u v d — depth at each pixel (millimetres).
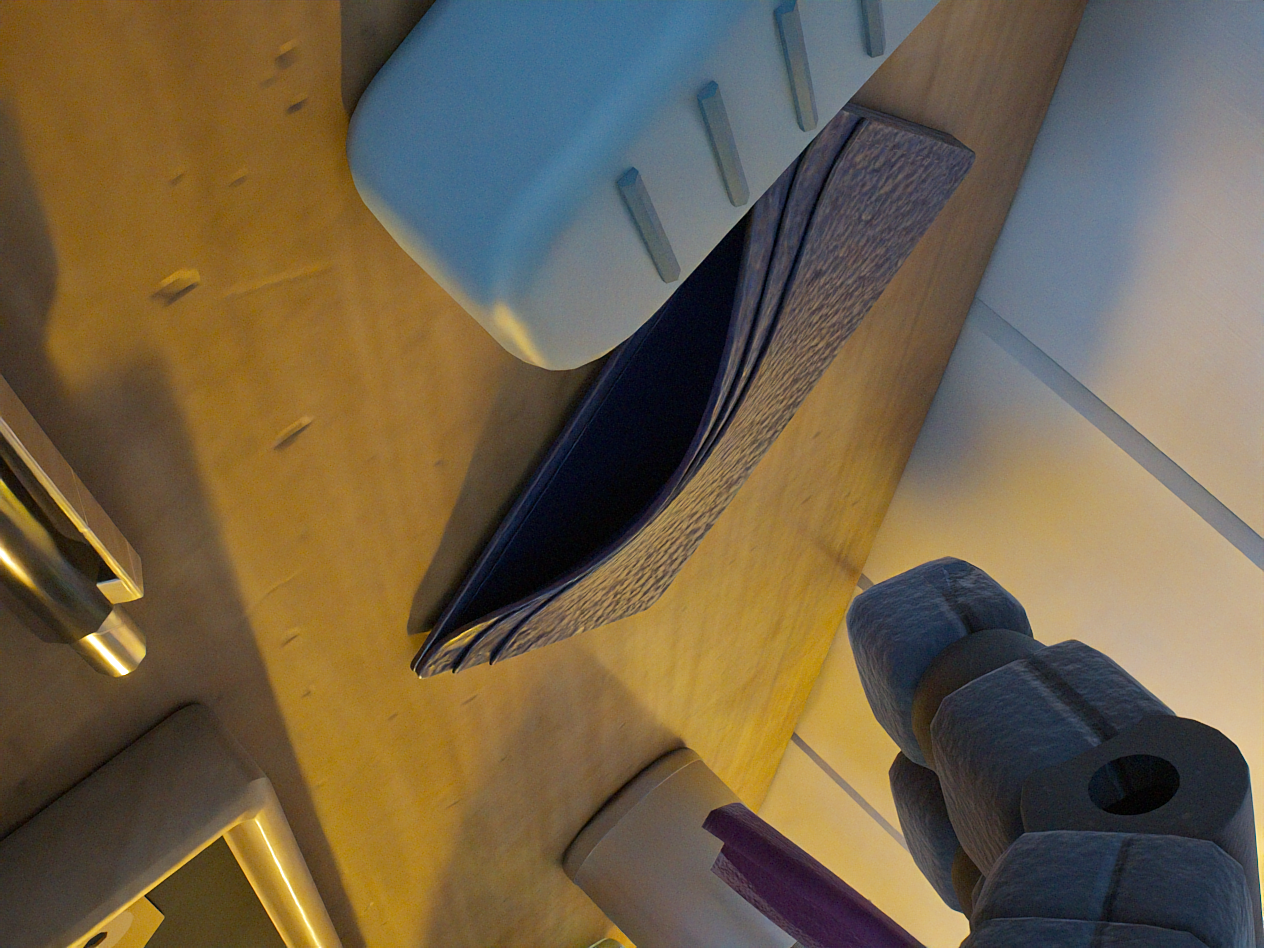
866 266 234
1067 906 90
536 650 265
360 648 208
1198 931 86
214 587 166
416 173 121
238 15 109
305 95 121
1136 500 324
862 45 133
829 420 301
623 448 220
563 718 309
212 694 184
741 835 251
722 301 209
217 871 211
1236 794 95
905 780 141
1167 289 278
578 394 203
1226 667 332
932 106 225
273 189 127
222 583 167
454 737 265
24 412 109
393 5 122
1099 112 265
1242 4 225
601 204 120
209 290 130
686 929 382
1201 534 312
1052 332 313
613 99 115
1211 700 344
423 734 252
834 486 340
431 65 121
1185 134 252
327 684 208
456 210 119
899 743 133
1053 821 99
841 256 219
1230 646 326
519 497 207
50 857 166
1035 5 228
